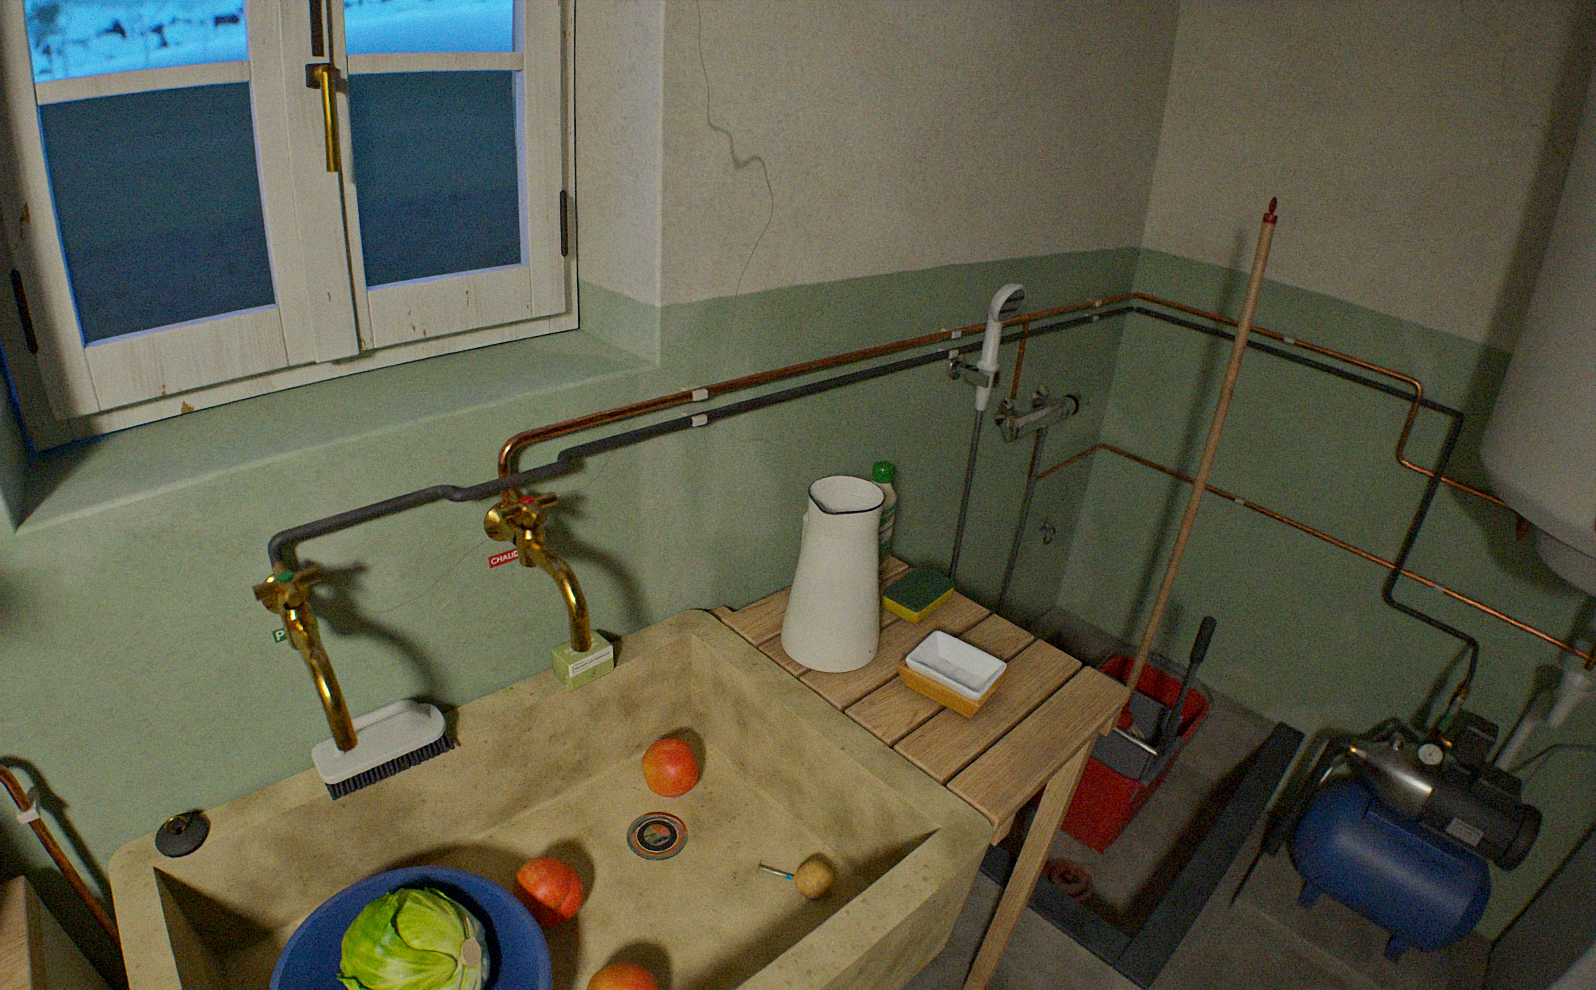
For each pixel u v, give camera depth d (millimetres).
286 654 785
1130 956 1250
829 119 1010
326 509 764
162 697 701
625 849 998
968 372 1385
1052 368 1701
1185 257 1719
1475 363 1295
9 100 531
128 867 680
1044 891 1385
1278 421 1657
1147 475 1955
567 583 806
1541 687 1305
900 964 817
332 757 821
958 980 1494
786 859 1000
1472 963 1400
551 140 930
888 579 1298
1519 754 1359
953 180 1233
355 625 833
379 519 809
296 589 669
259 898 793
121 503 617
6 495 546
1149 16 1459
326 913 757
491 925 812
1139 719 1726
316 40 689
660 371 991
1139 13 1429
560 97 914
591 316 1079
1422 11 1167
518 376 926
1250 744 1827
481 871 944
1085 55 1351
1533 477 948
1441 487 1405
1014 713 1008
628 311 1004
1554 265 917
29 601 580
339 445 751
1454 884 1280
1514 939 1316
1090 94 1409
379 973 676
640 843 1008
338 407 821
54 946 598
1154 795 1886
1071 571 2213
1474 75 1137
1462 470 1363
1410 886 1330
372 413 811
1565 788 1283
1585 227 837
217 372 769
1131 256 1779
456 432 835
